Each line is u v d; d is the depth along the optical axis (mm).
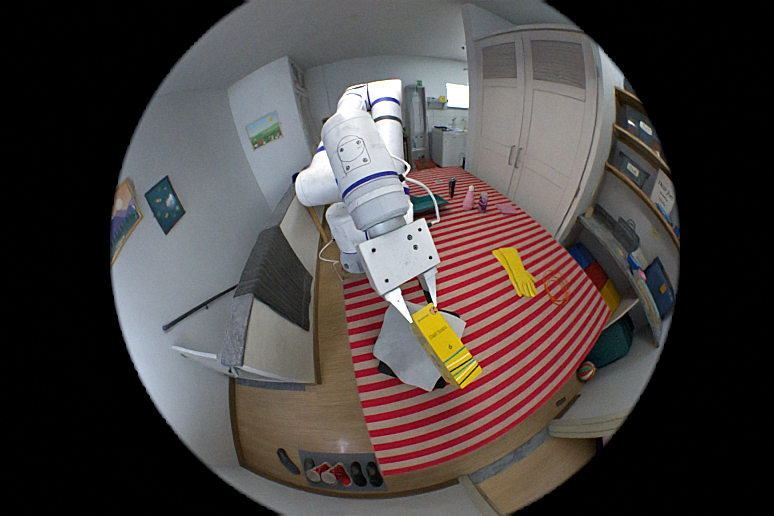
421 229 260
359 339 547
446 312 555
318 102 2331
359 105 512
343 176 220
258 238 977
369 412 364
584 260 822
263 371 515
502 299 585
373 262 232
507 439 482
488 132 1160
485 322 534
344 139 206
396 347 430
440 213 1031
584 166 465
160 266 395
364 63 1977
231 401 618
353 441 639
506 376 380
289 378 686
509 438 482
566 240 907
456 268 725
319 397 876
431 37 1171
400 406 375
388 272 239
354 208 229
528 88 555
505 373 389
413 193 1250
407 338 411
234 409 585
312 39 823
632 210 341
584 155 436
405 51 1774
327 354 1133
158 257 380
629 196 344
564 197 686
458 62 2126
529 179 943
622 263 368
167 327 316
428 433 300
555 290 549
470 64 876
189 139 578
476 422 297
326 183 339
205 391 413
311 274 1541
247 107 1273
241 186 1709
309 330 1154
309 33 668
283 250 1067
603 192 622
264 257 829
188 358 426
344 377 1002
